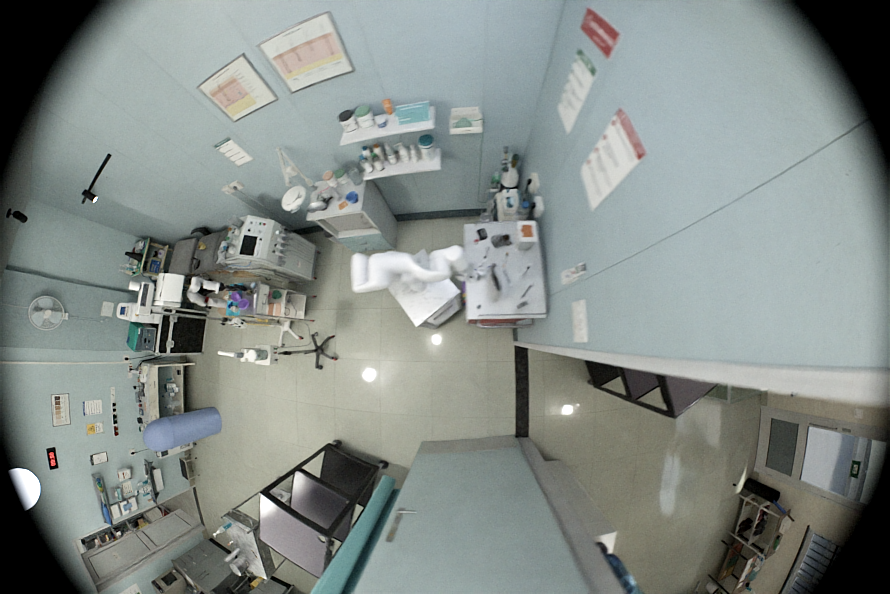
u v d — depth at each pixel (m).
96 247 1.119
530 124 1.126
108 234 1.260
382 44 0.659
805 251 0.102
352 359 2.183
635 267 0.488
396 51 0.701
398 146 1.333
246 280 2.552
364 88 0.881
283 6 0.387
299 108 0.922
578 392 1.880
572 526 0.773
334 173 1.446
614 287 0.586
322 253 2.444
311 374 2.208
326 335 2.262
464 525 0.882
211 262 1.872
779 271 0.144
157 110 0.544
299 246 2.043
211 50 0.428
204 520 2.007
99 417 1.023
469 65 0.784
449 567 0.633
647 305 0.449
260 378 2.279
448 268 0.803
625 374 1.264
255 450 2.131
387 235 2.057
